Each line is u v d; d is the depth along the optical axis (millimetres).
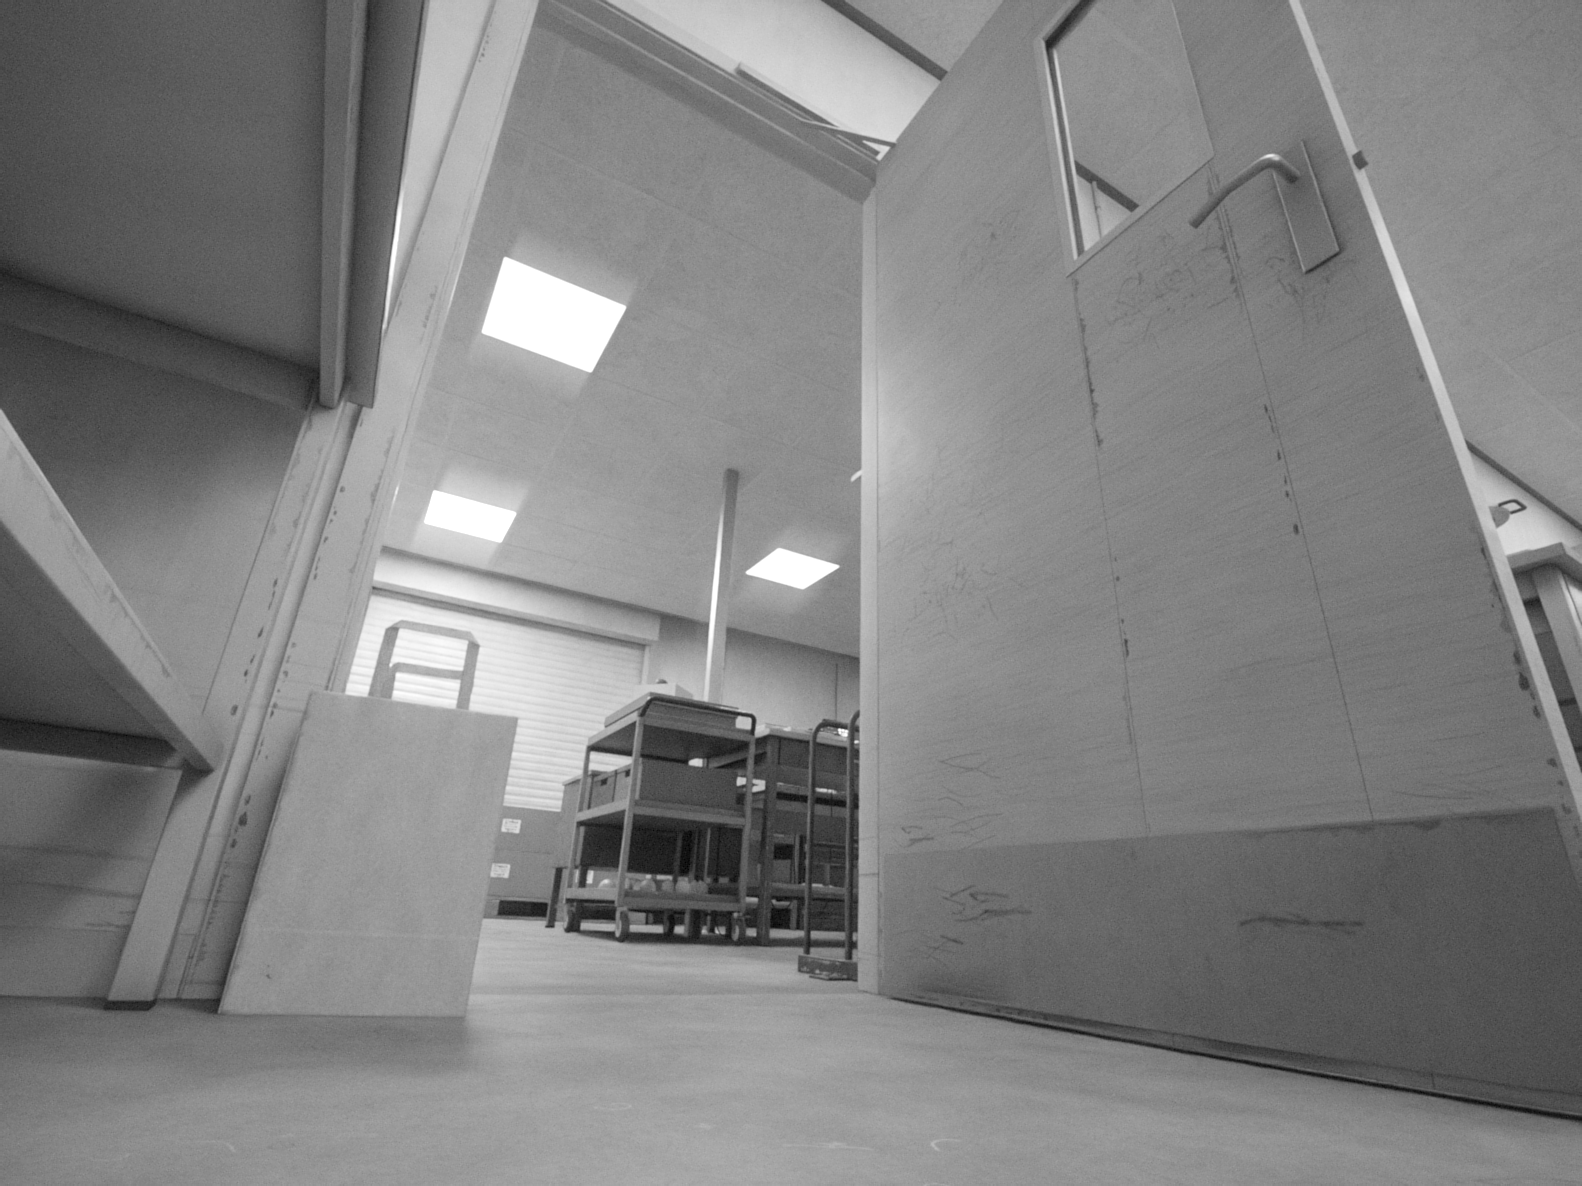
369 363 1073
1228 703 912
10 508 284
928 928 1269
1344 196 925
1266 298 989
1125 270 1221
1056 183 1423
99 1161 361
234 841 948
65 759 902
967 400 1517
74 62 686
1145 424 1117
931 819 1327
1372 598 800
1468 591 727
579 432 4500
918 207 1879
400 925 881
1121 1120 549
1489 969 649
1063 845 1072
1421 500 780
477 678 6439
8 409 981
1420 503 780
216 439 1096
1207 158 1123
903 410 1722
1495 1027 636
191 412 1090
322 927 851
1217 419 1013
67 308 958
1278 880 816
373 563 1192
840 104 2172
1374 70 2396
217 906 920
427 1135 437
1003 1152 461
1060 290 1348
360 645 6063
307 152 767
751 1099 565
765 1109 538
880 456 1764
